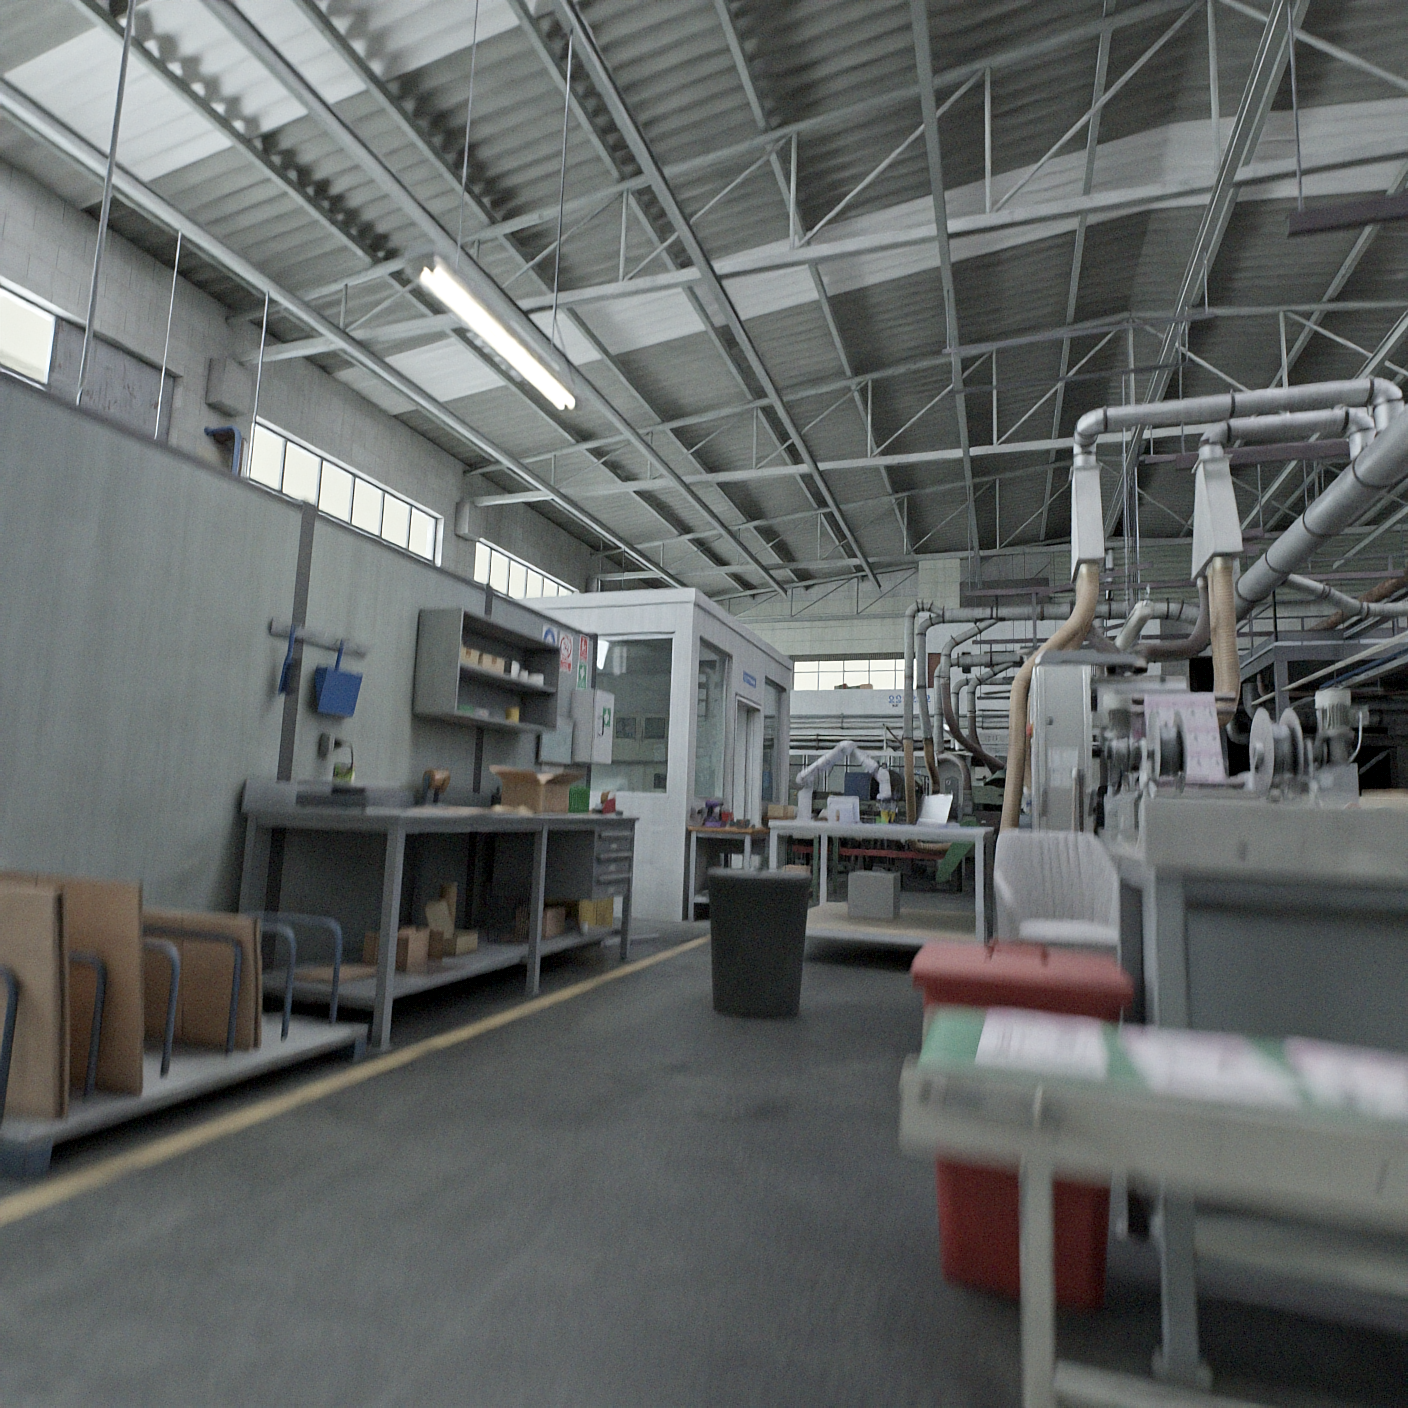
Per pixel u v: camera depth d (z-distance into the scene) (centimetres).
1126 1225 197.3
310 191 724.3
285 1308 156.1
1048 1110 96.7
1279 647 1110.5
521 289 864.0
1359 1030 150.7
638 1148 235.8
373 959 385.5
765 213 784.0
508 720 523.0
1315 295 909.1
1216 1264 146.0
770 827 556.2
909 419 1202.0
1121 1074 101.3
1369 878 144.0
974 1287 170.8
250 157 668.0
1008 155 736.2
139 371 775.1
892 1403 136.7
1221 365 1062.5
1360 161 537.6
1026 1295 97.0
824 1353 148.8
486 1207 198.0
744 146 682.1
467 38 597.5
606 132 682.6
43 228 689.4
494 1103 267.1
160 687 323.6
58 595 288.9
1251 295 918.6
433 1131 242.6
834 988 465.2
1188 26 628.3
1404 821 143.4
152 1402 130.9
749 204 771.3
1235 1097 94.1
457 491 1209.6
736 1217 197.6
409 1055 314.0
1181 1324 146.5
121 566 309.7
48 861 285.2
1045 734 506.9
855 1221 197.8
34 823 281.2
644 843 744.7
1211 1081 97.3
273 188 716.6
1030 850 380.9
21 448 278.4
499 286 698.5
